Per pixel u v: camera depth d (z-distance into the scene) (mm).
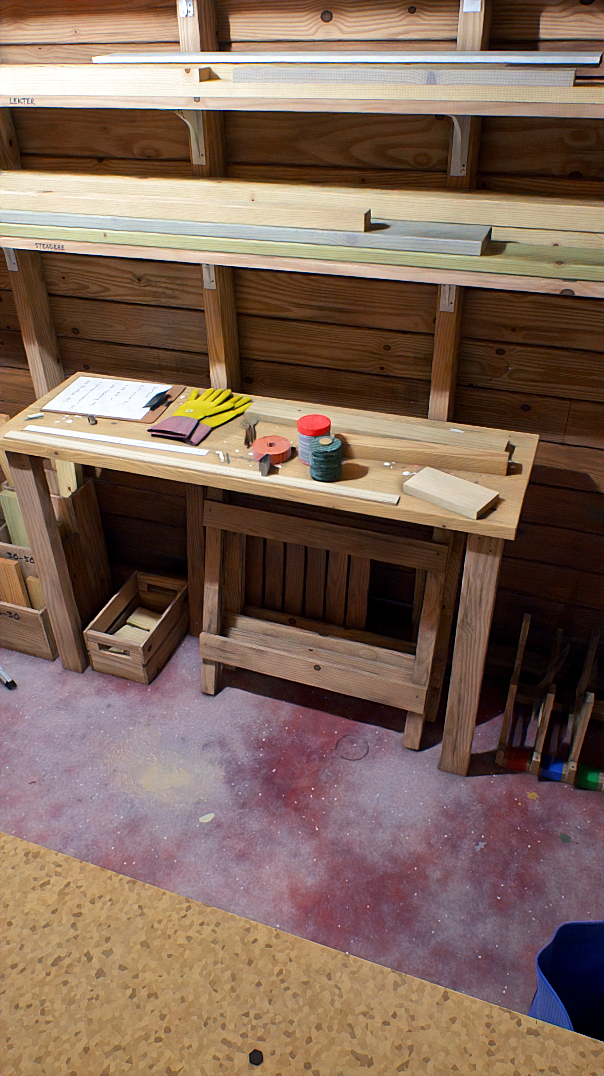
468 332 1943
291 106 1440
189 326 2209
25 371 2511
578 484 2063
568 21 1531
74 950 336
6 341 2469
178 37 1798
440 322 1854
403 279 1544
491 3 1540
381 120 1747
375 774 2120
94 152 2023
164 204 1662
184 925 344
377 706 2316
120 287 2218
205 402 2055
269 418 2002
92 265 2211
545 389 1953
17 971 330
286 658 2201
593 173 1660
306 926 1785
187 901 353
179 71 1483
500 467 1758
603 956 1404
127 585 2564
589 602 2251
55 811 2052
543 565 2237
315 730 2250
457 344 1922
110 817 2033
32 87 1599
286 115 1811
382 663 2196
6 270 2322
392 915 1800
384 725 2257
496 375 1978
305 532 2060
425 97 1363
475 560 1710
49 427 2023
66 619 2333
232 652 2259
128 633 2524
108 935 341
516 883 1854
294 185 1734
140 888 359
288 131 1829
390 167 1795
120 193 1832
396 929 1773
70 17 1856
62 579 2259
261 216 1604
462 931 1765
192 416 1990
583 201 1549
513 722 2252
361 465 1822
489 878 1867
